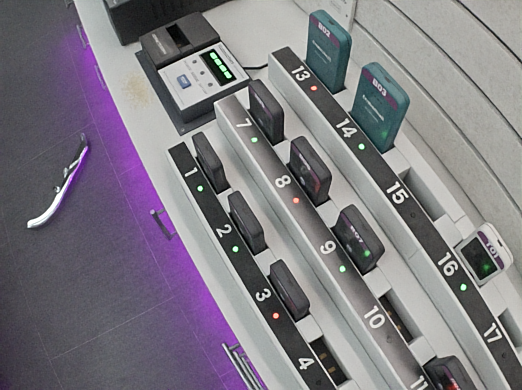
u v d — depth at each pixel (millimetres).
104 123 1840
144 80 792
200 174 639
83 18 895
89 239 1601
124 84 789
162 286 1522
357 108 527
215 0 858
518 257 593
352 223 472
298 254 584
